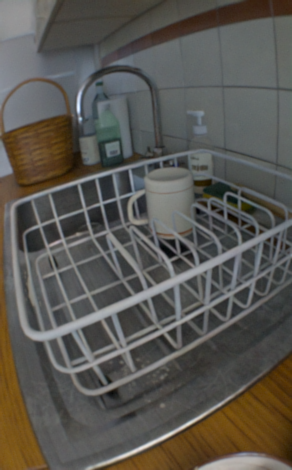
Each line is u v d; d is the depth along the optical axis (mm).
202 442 175
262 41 384
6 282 370
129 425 190
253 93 466
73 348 274
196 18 482
